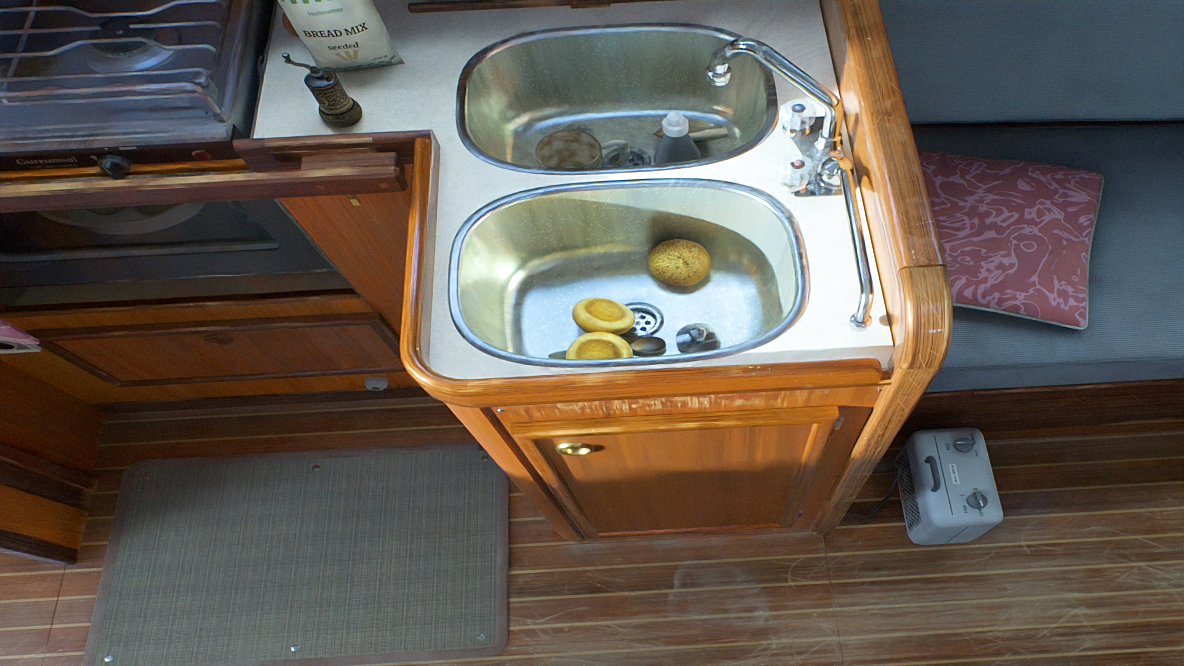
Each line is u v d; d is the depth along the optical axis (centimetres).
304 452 189.9
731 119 133.9
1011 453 188.2
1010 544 179.3
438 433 191.9
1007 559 177.9
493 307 117.2
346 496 185.3
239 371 174.8
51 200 109.2
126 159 113.6
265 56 122.2
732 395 101.7
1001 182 157.9
